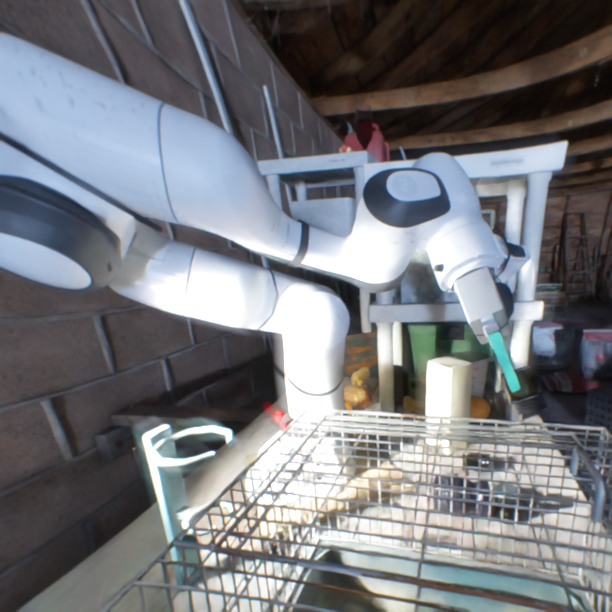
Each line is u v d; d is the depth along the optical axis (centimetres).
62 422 111.9
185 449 158.8
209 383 174.5
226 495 73.0
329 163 132.0
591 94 779.8
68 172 40.5
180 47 162.5
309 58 296.6
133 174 39.5
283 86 245.9
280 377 162.2
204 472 81.0
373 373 153.1
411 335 175.4
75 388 113.5
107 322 123.1
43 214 40.7
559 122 390.6
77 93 38.1
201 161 39.9
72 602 54.2
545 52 480.6
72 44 125.7
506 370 44.1
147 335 138.5
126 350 130.0
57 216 41.1
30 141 39.5
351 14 282.8
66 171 40.5
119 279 53.2
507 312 48.1
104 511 125.4
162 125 39.1
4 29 113.8
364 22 294.0
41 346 107.0
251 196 44.0
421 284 95.9
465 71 398.1
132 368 132.1
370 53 305.6
